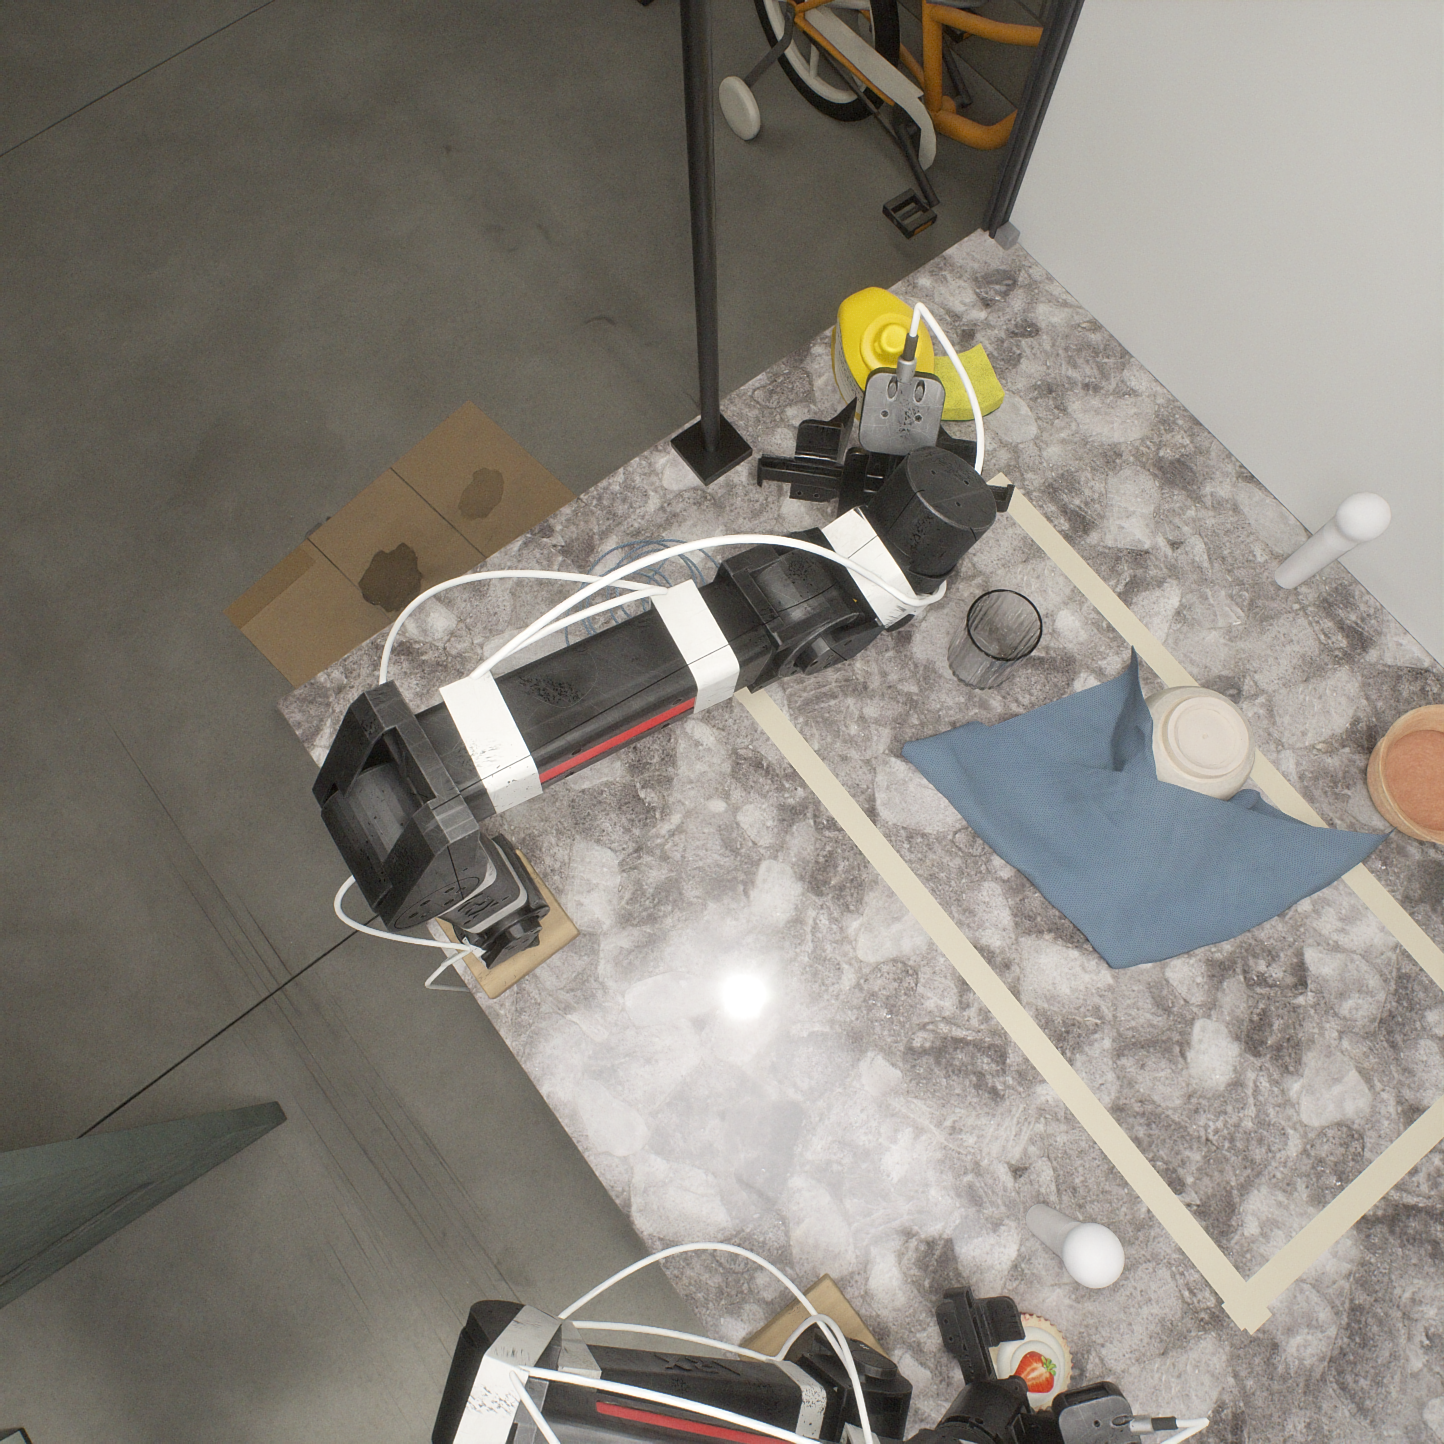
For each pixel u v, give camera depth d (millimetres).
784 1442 566
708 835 929
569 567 1000
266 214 2068
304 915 1686
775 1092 869
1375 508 851
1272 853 900
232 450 1920
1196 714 879
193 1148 1343
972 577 996
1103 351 1065
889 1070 874
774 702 962
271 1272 1540
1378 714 958
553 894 914
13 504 1892
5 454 1920
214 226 2060
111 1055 1625
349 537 1866
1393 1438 795
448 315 1999
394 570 1848
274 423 1935
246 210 2071
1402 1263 830
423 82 2160
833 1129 861
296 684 1790
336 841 526
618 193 2078
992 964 897
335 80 2163
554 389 1953
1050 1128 860
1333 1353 812
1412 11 647
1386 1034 880
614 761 947
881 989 892
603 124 2127
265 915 1686
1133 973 895
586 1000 890
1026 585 994
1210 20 766
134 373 1967
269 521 1880
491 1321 590
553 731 497
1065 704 960
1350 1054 875
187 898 1693
